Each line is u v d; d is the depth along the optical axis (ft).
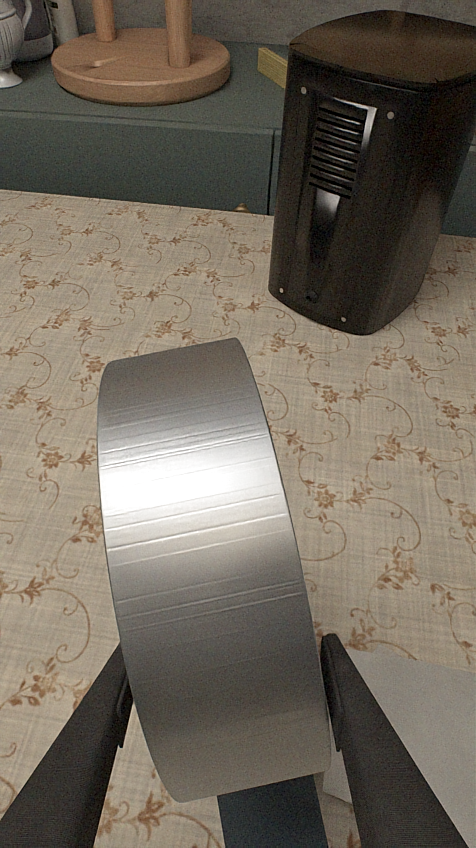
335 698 0.450
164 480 0.454
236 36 3.414
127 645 0.422
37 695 1.116
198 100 2.736
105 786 0.392
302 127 1.504
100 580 1.284
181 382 0.527
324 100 1.407
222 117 2.598
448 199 1.723
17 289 2.011
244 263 2.161
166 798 1.006
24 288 2.016
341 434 1.598
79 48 2.884
